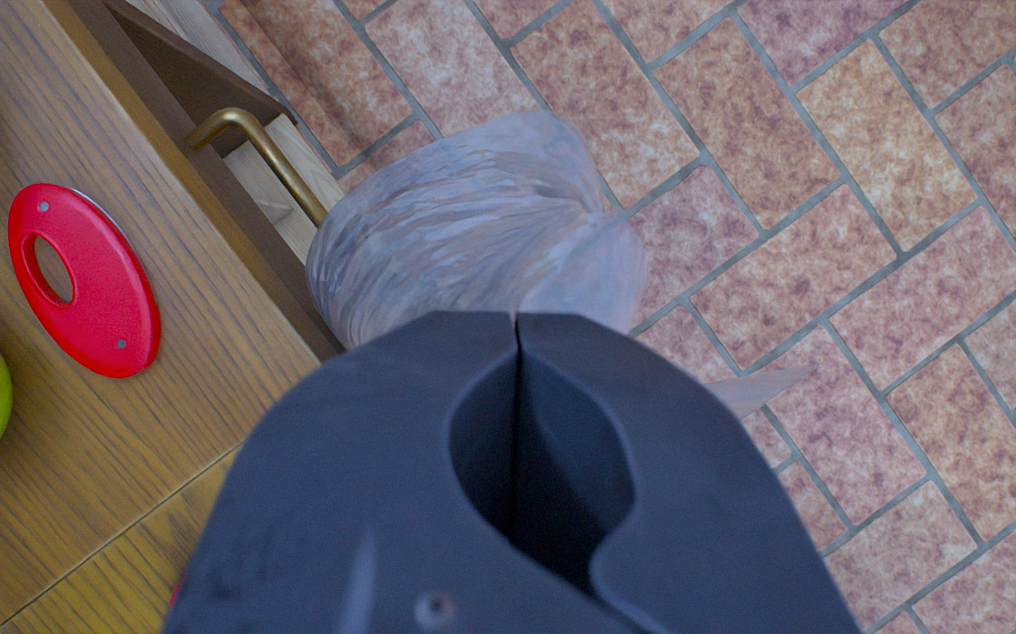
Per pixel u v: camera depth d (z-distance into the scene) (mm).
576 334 137
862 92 1261
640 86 1256
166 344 379
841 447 1310
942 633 1340
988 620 1340
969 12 1253
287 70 1246
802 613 76
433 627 72
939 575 1333
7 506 385
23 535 386
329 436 98
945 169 1273
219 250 376
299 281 495
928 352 1298
